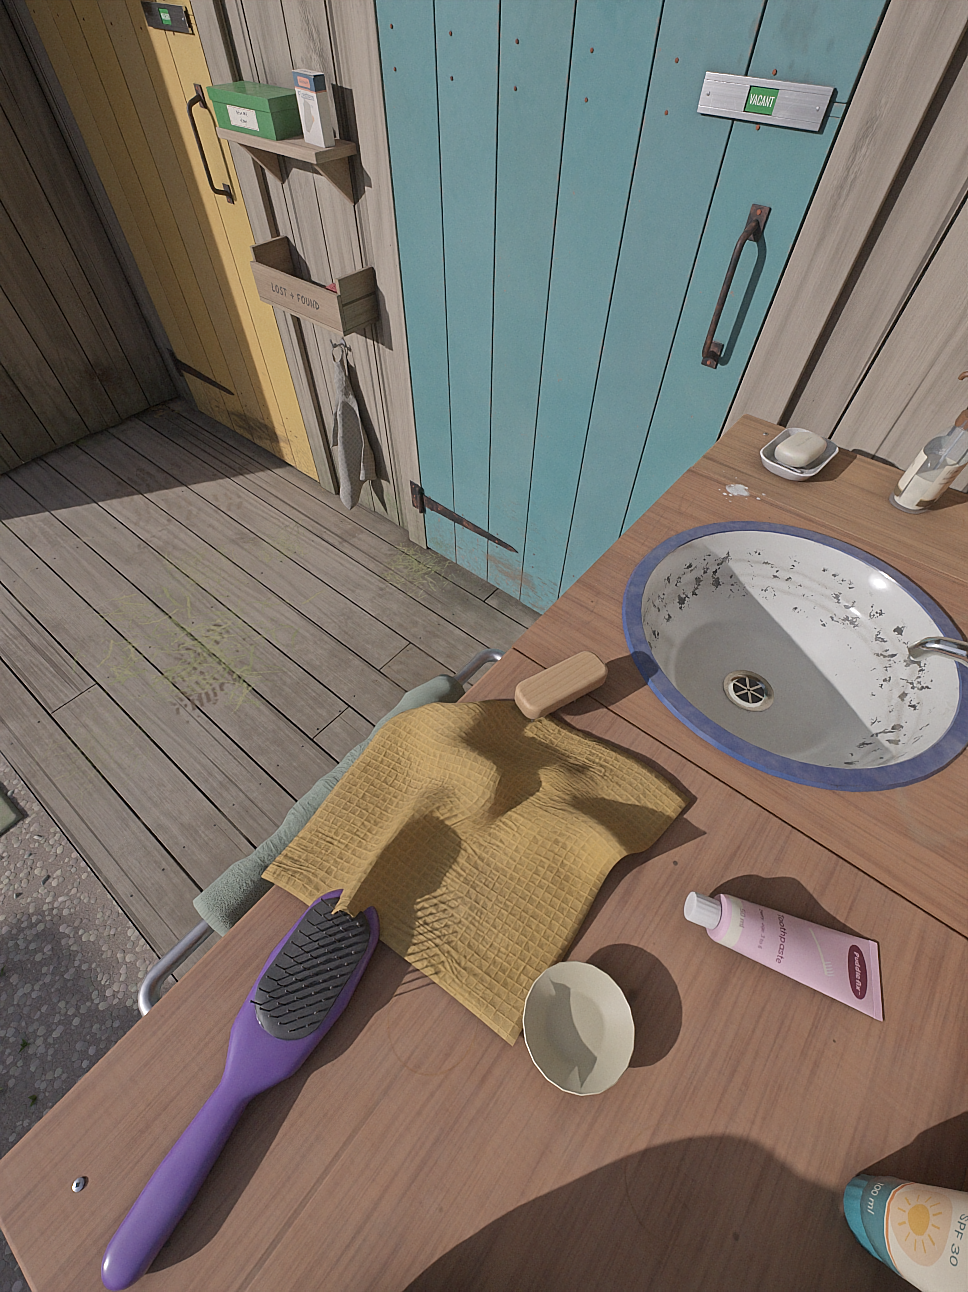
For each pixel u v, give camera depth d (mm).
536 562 1565
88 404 2225
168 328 2106
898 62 612
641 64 752
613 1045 372
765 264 803
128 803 1356
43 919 1196
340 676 1587
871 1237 304
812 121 677
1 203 1764
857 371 829
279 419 1995
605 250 930
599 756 504
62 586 1788
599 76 790
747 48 679
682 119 760
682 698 542
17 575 1816
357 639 1670
